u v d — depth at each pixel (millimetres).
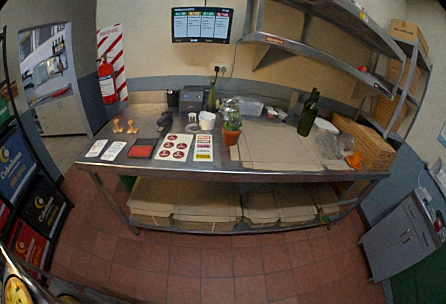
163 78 932
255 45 807
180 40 667
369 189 843
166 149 623
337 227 1288
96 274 727
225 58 869
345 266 932
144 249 1026
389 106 732
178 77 939
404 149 798
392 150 615
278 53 836
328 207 1130
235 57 865
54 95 1471
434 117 363
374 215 1131
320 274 922
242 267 1017
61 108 1604
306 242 1183
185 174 560
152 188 1055
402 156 827
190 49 815
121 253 945
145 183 1080
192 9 525
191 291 833
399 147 852
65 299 220
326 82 946
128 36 685
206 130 766
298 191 1258
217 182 1170
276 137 780
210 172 557
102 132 688
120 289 710
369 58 715
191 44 793
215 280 922
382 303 434
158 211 923
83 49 1235
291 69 907
